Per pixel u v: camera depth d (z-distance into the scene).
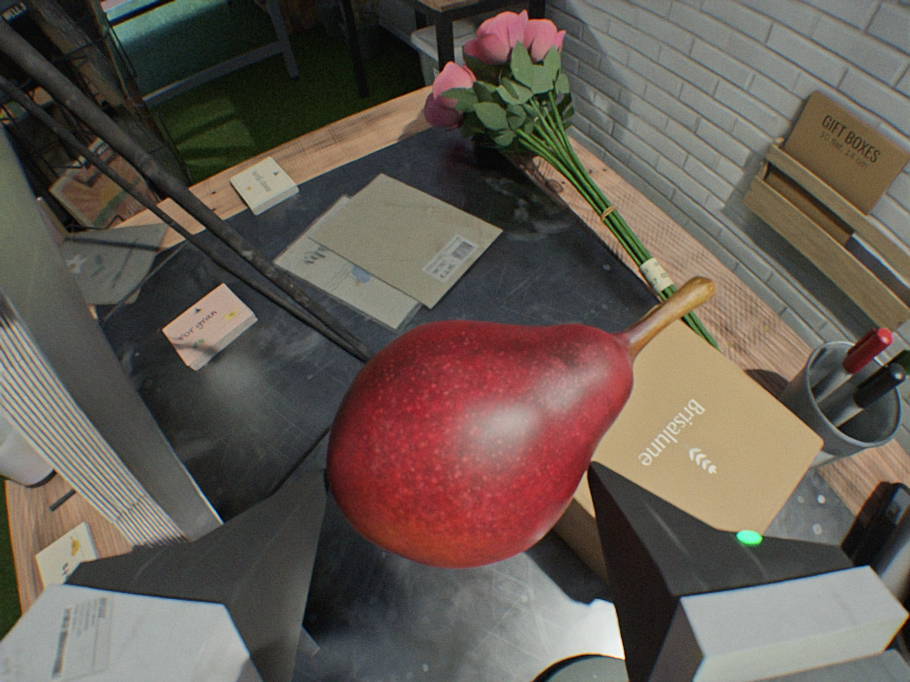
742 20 0.919
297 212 0.540
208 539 0.092
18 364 0.079
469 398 0.103
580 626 0.316
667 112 1.272
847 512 0.337
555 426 0.106
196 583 0.078
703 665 0.060
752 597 0.067
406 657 0.312
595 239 0.498
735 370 0.284
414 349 0.115
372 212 0.525
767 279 1.258
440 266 0.480
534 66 0.450
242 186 0.556
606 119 1.506
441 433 0.101
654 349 0.295
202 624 0.067
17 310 0.063
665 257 0.479
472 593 0.333
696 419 0.270
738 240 1.287
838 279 0.995
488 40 0.429
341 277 0.483
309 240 0.512
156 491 0.110
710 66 1.066
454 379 0.106
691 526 0.091
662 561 0.080
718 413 0.271
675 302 0.119
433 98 0.528
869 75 0.749
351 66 2.454
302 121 2.187
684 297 0.120
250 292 0.484
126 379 0.088
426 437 0.101
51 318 0.069
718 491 0.248
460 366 0.108
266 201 0.539
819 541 0.329
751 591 0.068
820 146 0.899
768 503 0.242
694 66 1.108
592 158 0.563
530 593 0.330
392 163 0.575
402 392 0.107
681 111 1.227
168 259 0.461
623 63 1.311
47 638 0.061
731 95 1.062
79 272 0.517
